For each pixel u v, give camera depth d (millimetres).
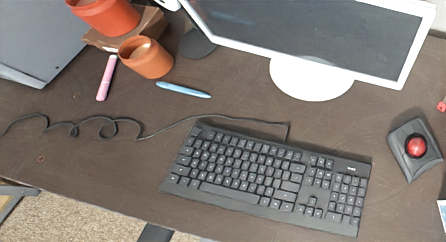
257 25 536
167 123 594
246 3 477
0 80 575
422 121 668
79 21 626
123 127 572
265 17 505
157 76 640
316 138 635
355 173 591
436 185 618
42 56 564
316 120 659
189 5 523
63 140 536
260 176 551
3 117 536
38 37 549
